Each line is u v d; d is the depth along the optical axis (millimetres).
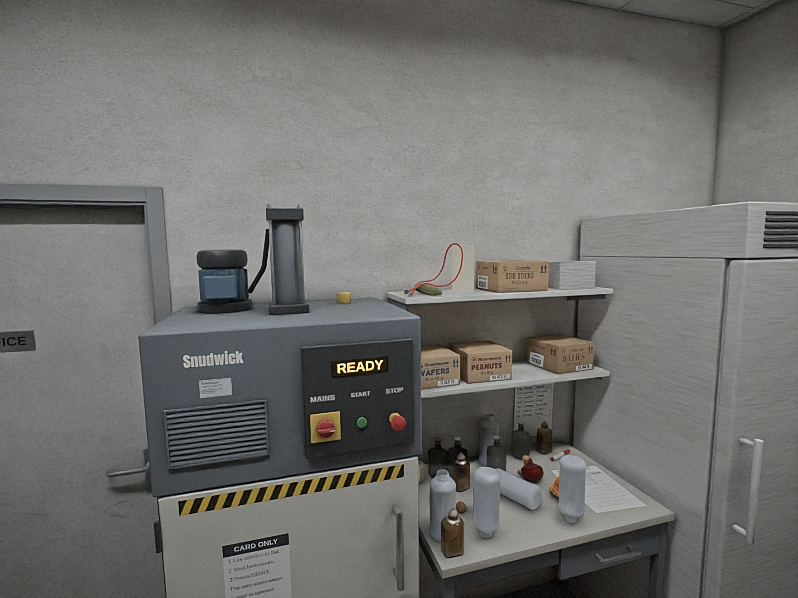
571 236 1960
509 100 1796
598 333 1857
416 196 1725
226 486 1102
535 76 1819
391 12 1617
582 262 1727
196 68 1450
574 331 2023
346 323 1139
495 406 1942
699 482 1438
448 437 1889
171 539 1066
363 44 1600
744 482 1371
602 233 1807
